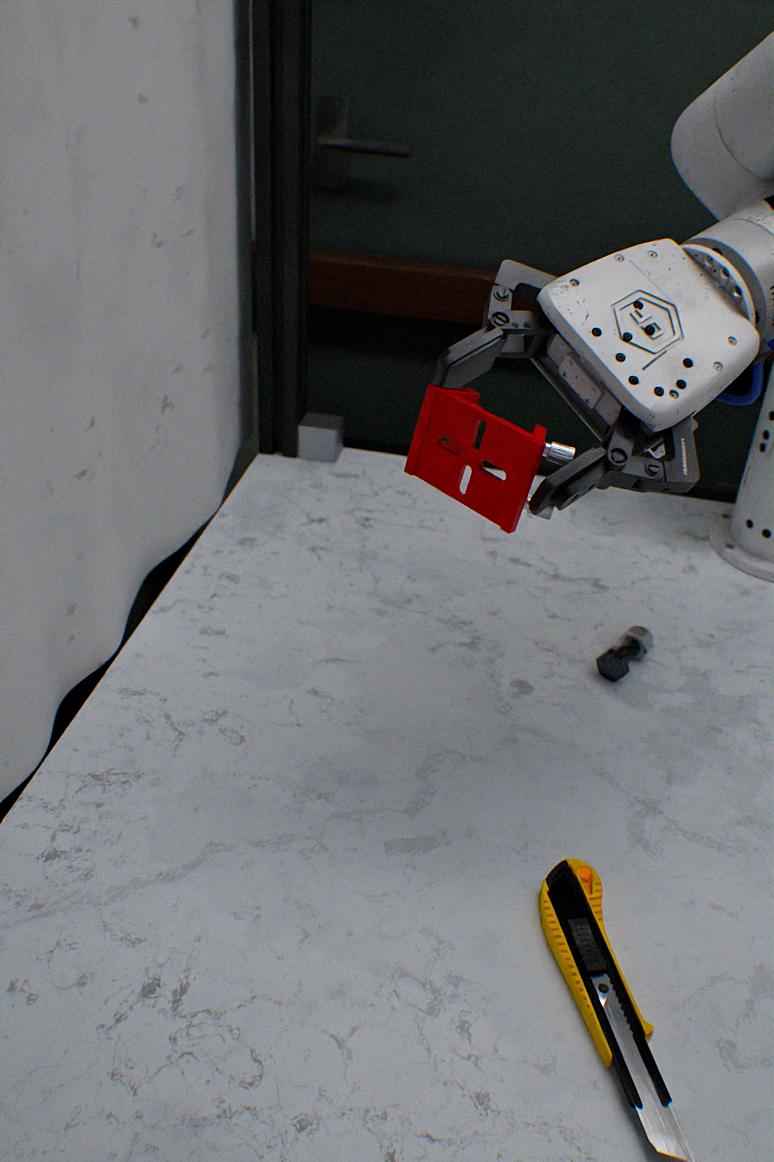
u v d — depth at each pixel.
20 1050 0.525
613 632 0.846
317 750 0.714
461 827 0.664
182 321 0.825
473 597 0.876
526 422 1.583
